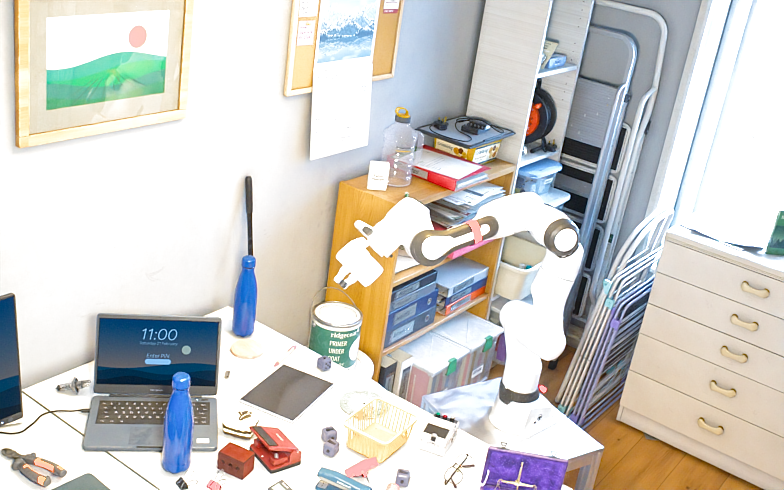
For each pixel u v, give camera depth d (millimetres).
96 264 2535
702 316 3690
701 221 3829
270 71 2834
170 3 2413
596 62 4200
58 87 2231
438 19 3484
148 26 2382
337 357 3207
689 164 4312
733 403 3700
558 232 2586
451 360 3594
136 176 2543
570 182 4184
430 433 2419
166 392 2471
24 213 2290
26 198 2280
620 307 3637
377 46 3214
